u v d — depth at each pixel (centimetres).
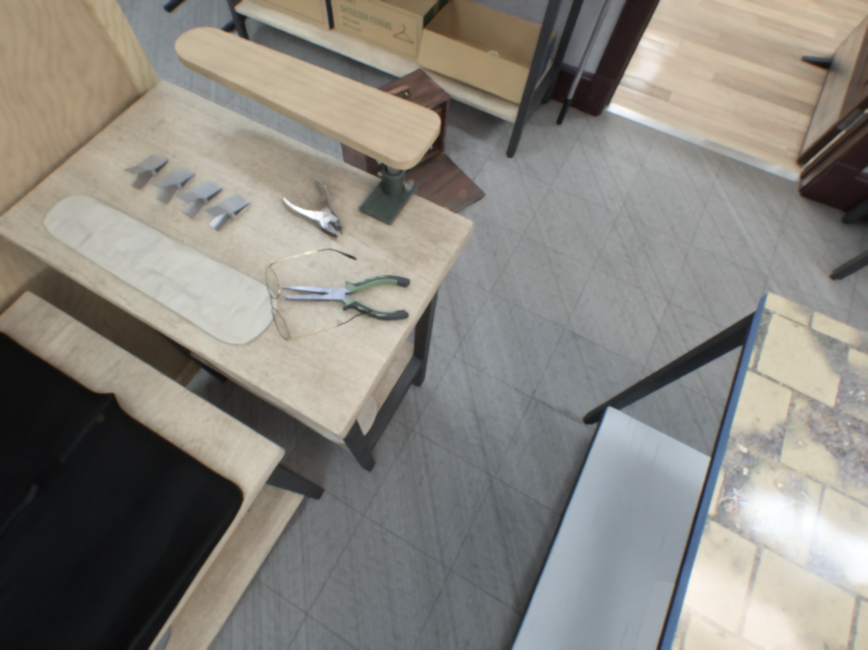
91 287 71.2
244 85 68.9
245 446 74.9
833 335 73.2
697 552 60.0
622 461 126.2
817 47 235.5
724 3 250.1
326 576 133.7
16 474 72.3
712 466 66.5
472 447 149.6
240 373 65.5
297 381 65.1
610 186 195.8
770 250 183.0
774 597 58.0
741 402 68.5
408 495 143.2
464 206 188.2
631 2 169.9
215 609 109.6
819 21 244.4
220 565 113.5
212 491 70.3
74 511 70.1
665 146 205.7
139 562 67.3
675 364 101.4
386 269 73.0
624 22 176.3
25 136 77.0
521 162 200.8
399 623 129.1
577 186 195.6
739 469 64.4
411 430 151.7
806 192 192.4
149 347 129.4
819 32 240.6
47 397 76.6
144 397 78.1
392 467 146.7
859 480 64.0
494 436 151.1
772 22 243.6
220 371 128.1
